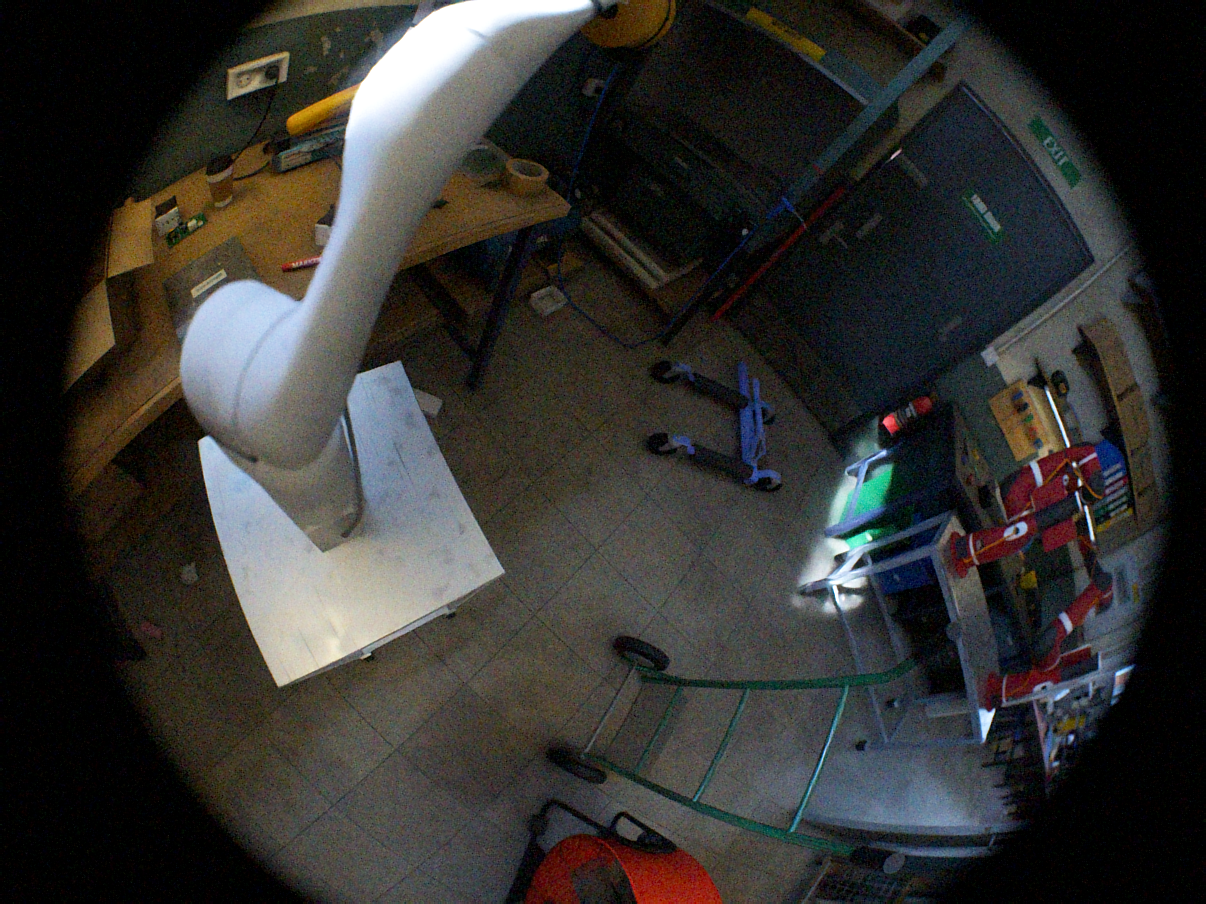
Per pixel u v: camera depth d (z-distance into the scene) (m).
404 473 0.471
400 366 0.525
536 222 0.852
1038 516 0.964
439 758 0.926
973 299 1.481
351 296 0.172
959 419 1.742
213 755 0.526
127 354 0.298
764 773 1.321
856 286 1.890
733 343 2.419
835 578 1.635
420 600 0.417
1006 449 1.665
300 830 0.559
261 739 0.666
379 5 0.456
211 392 0.140
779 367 2.469
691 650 1.462
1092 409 1.148
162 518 0.752
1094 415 1.147
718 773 1.255
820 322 2.141
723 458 1.780
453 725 0.999
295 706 0.787
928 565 1.989
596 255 2.215
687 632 1.489
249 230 0.486
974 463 1.620
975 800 1.803
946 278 1.531
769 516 1.942
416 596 0.417
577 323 1.916
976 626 1.190
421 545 0.445
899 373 1.979
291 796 0.616
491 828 0.864
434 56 0.137
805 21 1.105
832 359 2.214
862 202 1.610
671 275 2.022
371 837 0.673
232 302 0.145
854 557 1.810
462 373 1.538
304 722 0.777
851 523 1.921
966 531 2.000
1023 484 1.090
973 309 1.506
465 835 0.816
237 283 0.155
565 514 1.488
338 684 0.893
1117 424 0.958
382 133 0.144
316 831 0.589
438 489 0.484
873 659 1.877
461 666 1.101
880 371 2.052
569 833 0.947
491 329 1.240
